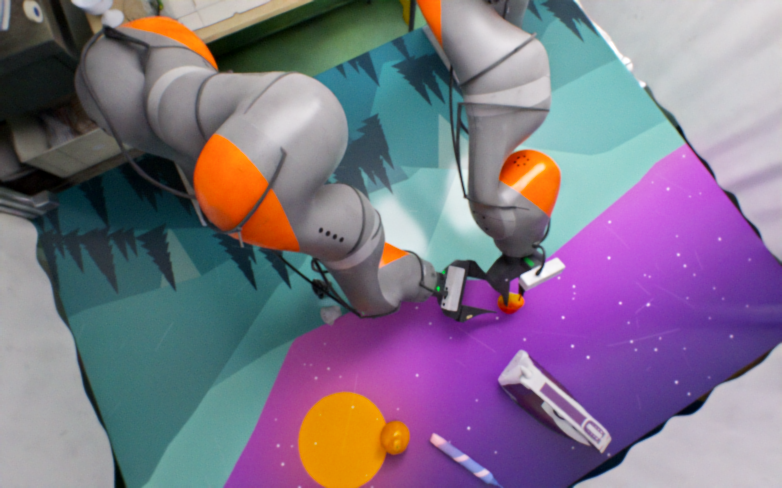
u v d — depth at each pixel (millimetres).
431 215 1018
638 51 1102
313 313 953
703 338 958
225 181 395
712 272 997
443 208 1023
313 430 892
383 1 2245
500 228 635
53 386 831
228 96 473
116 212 1003
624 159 1066
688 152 1075
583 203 1034
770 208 965
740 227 1027
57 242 982
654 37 1038
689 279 992
